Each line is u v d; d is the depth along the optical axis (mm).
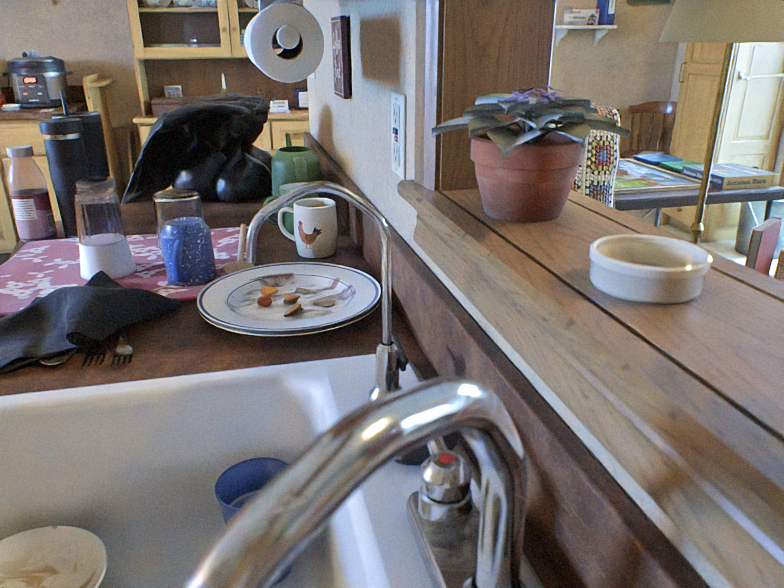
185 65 4200
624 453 383
